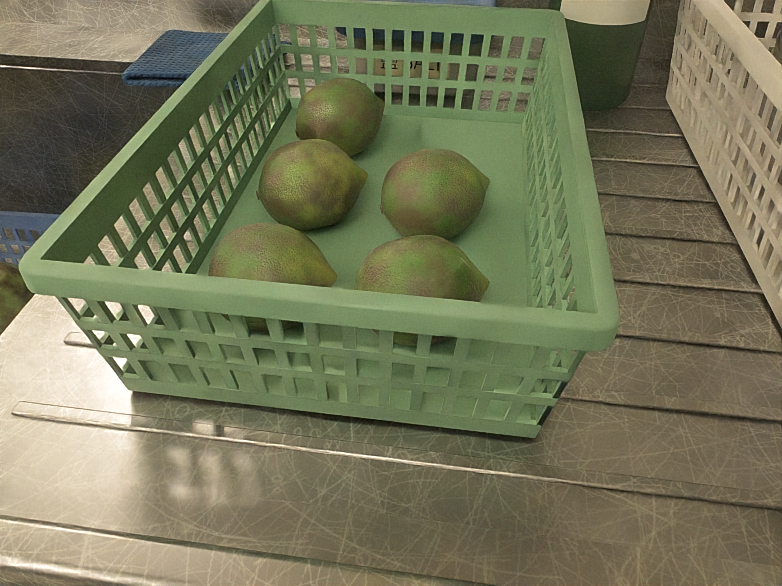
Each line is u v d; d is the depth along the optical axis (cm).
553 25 48.2
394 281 31.3
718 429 31.4
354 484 29.1
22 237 83.3
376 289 31.7
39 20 74.0
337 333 35.6
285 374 29.6
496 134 53.1
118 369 31.6
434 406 31.7
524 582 25.8
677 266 41.0
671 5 63.6
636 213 45.5
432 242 32.4
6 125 72.8
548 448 30.6
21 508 28.1
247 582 24.5
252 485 29.0
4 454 30.2
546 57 48.7
